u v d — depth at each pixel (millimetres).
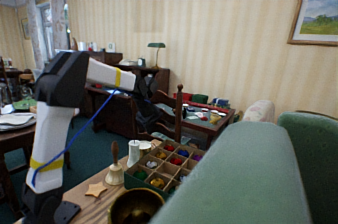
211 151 278
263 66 1592
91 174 1623
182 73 2090
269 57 1546
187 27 1905
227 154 244
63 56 362
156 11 2068
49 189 354
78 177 1567
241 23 1600
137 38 2336
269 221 130
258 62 1607
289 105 1554
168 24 2025
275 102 1613
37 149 337
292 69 1472
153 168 612
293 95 1517
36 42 3720
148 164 617
